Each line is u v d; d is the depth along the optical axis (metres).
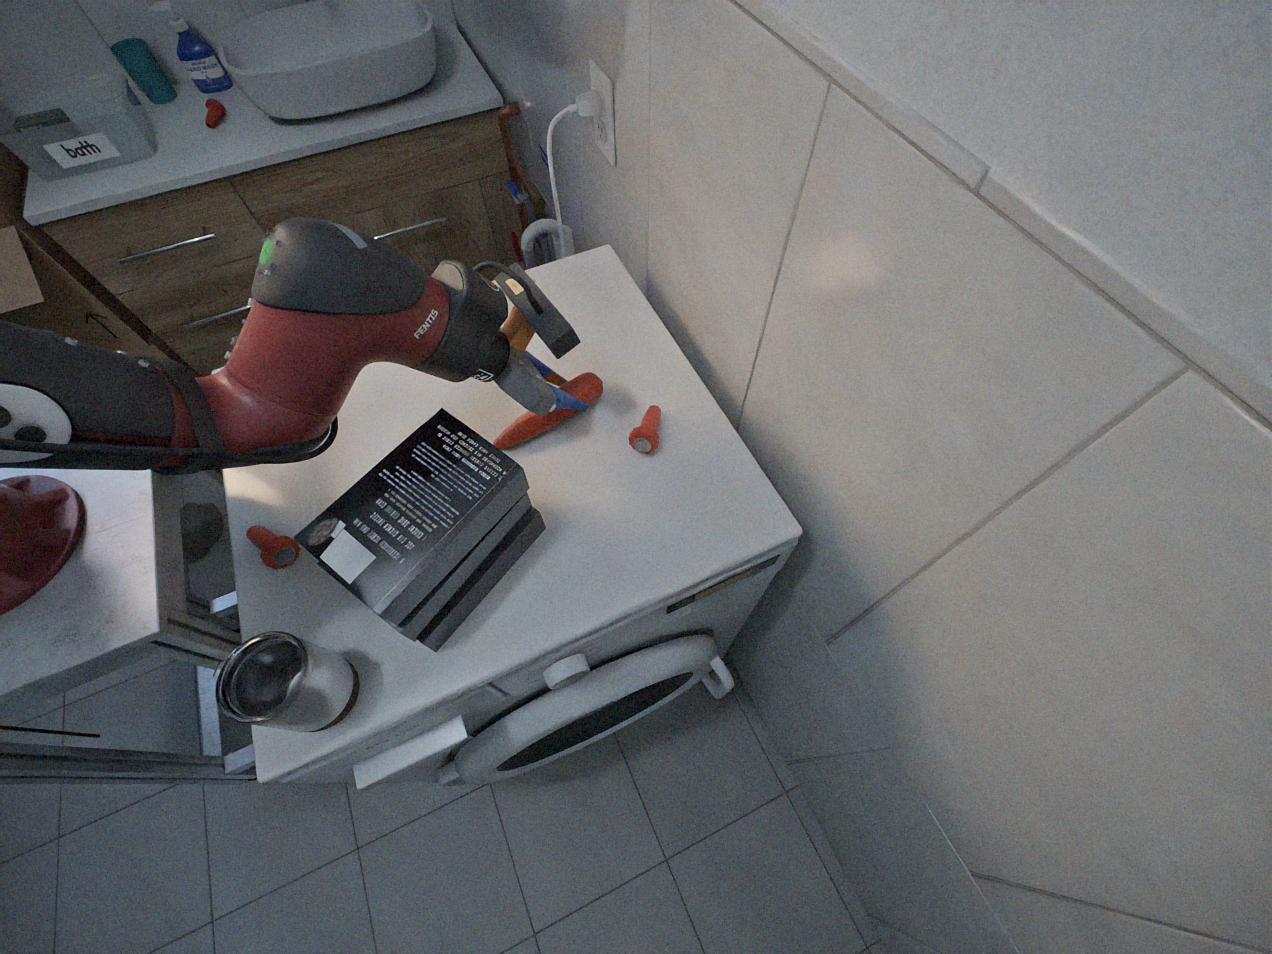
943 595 0.504
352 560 0.455
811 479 0.647
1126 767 0.389
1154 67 0.240
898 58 0.349
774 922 1.118
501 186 1.458
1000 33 0.290
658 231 0.778
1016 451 0.373
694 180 0.631
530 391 0.557
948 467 0.437
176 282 1.309
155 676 1.373
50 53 1.207
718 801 1.223
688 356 0.854
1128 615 0.344
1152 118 0.247
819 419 0.582
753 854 1.175
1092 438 0.324
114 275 1.243
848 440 0.548
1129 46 0.245
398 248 1.474
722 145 0.554
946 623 0.515
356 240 0.407
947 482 0.444
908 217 0.382
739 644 1.234
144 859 1.187
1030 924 0.580
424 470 0.494
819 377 0.553
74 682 0.658
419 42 1.174
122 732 1.311
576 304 0.791
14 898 1.158
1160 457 0.292
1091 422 0.319
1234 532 0.274
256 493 0.648
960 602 0.486
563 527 0.620
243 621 0.573
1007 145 0.308
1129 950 0.458
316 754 0.512
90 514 0.723
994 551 0.426
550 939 1.111
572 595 0.581
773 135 0.477
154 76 1.241
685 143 0.618
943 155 0.340
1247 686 0.296
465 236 1.528
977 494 0.420
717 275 0.667
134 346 1.417
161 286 1.302
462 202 1.448
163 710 1.334
